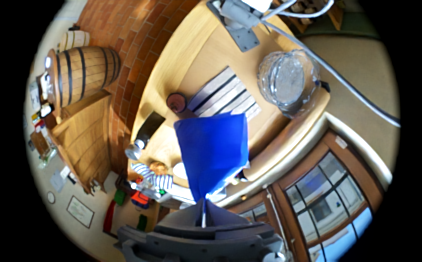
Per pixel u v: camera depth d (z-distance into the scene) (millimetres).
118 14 550
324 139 306
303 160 396
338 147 226
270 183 488
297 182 344
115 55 778
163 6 656
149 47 887
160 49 917
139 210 1455
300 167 361
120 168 1848
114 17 553
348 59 166
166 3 640
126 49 840
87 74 443
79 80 373
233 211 524
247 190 494
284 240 173
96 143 991
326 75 308
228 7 119
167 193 497
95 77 557
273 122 399
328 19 201
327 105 282
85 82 450
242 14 127
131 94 1116
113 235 590
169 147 429
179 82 311
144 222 1281
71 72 260
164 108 347
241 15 129
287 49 264
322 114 296
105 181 1462
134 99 1151
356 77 137
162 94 324
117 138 1424
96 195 1022
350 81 172
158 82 305
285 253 106
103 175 1375
